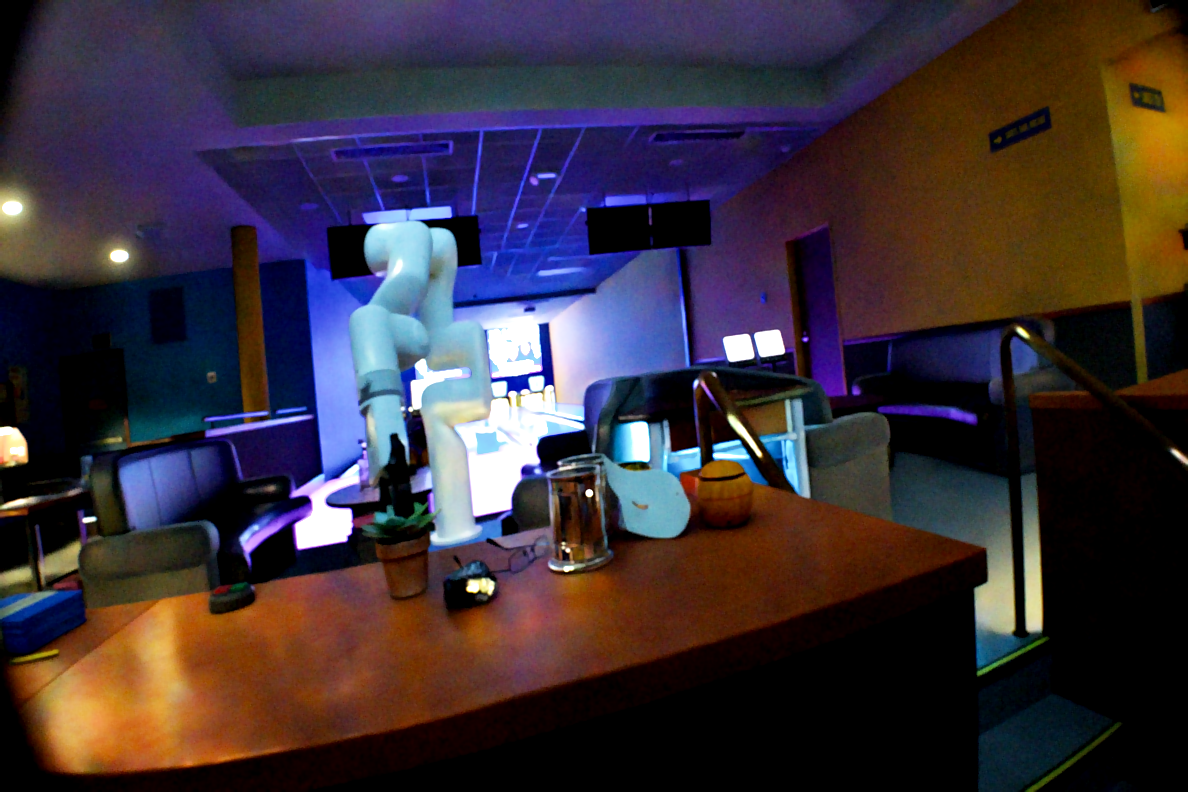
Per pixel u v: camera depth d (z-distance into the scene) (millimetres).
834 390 7566
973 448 4680
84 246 6567
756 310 9086
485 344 1385
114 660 709
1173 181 4098
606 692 576
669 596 741
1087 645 1738
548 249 12199
